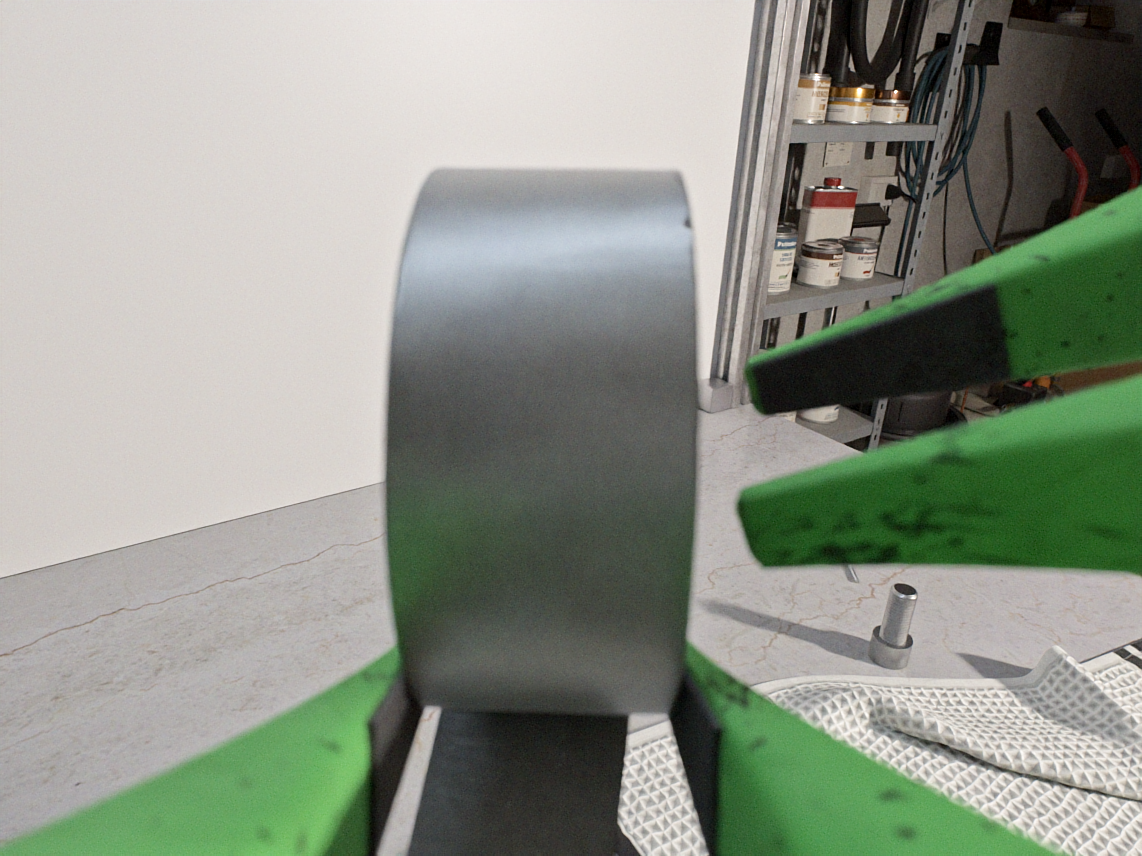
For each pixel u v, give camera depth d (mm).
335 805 83
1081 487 90
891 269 2422
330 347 775
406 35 711
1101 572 94
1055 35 2478
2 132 574
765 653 628
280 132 680
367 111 715
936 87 2106
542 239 108
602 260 105
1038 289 138
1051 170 2757
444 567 102
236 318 714
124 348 671
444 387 100
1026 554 97
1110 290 135
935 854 65
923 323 144
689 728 115
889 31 2051
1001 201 2644
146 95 616
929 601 700
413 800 489
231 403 739
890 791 77
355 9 679
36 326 629
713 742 98
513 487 99
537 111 811
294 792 76
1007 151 2555
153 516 735
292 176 698
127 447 700
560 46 800
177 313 685
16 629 620
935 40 2160
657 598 103
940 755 534
